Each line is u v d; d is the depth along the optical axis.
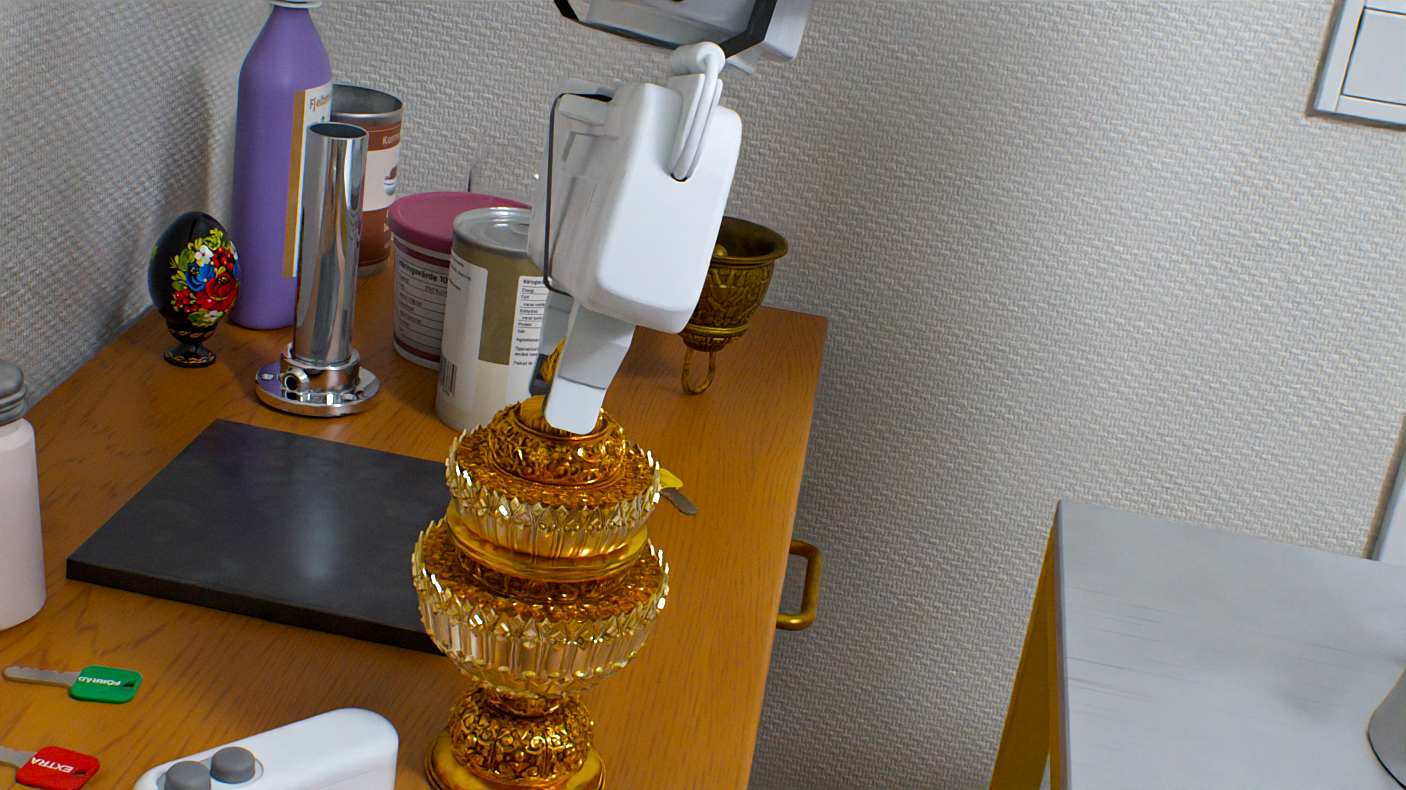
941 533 1.384
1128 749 0.845
